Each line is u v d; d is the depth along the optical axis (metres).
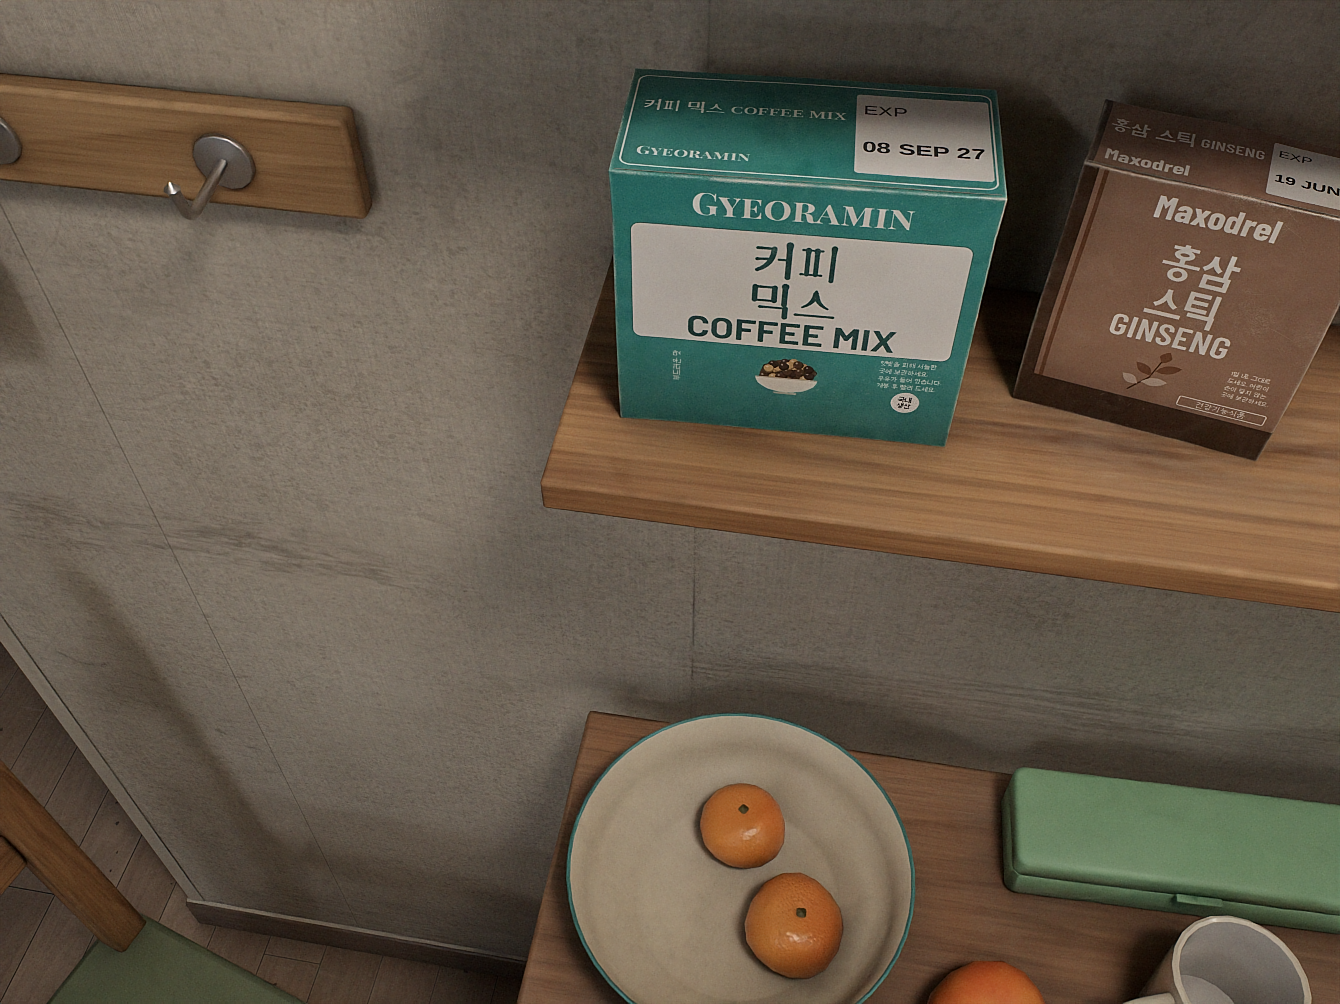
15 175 0.670
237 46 0.604
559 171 0.627
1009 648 0.865
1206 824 0.850
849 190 0.463
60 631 1.085
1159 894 0.839
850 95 0.503
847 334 0.517
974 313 0.500
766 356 0.532
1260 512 0.535
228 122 0.619
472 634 0.972
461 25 0.574
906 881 0.818
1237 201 0.468
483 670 1.011
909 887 0.811
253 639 1.038
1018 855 0.839
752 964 0.833
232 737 1.186
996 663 0.881
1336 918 0.830
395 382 0.767
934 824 0.904
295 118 0.611
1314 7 0.502
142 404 0.826
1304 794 0.941
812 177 0.467
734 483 0.547
